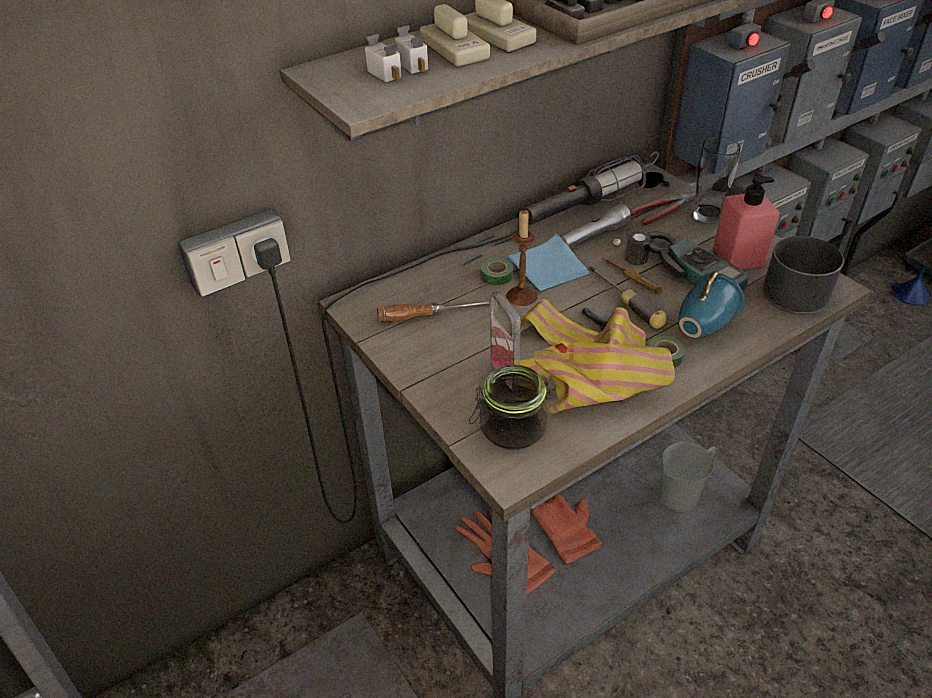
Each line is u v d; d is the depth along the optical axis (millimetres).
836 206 2249
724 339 1439
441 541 1934
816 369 1644
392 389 1392
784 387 2523
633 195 1789
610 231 1692
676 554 1890
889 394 2483
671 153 1893
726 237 1566
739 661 1884
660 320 1443
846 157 2172
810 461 2307
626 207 1677
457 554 1906
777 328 1456
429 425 1314
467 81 1204
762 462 1890
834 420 2412
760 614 1968
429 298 1546
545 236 1684
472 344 1448
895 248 3032
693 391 1348
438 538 1940
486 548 1900
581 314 1501
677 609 1984
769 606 1983
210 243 1327
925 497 2200
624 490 2029
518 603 1448
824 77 1849
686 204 1759
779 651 1899
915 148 2394
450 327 1484
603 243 1662
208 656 1928
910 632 1924
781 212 2085
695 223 1705
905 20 1911
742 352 1413
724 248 1581
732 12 1647
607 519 1967
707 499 2002
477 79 1208
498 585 1416
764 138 1849
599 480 2054
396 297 1551
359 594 2037
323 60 1273
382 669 1888
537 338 1456
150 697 1859
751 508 1979
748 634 1931
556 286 1563
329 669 1891
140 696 1861
